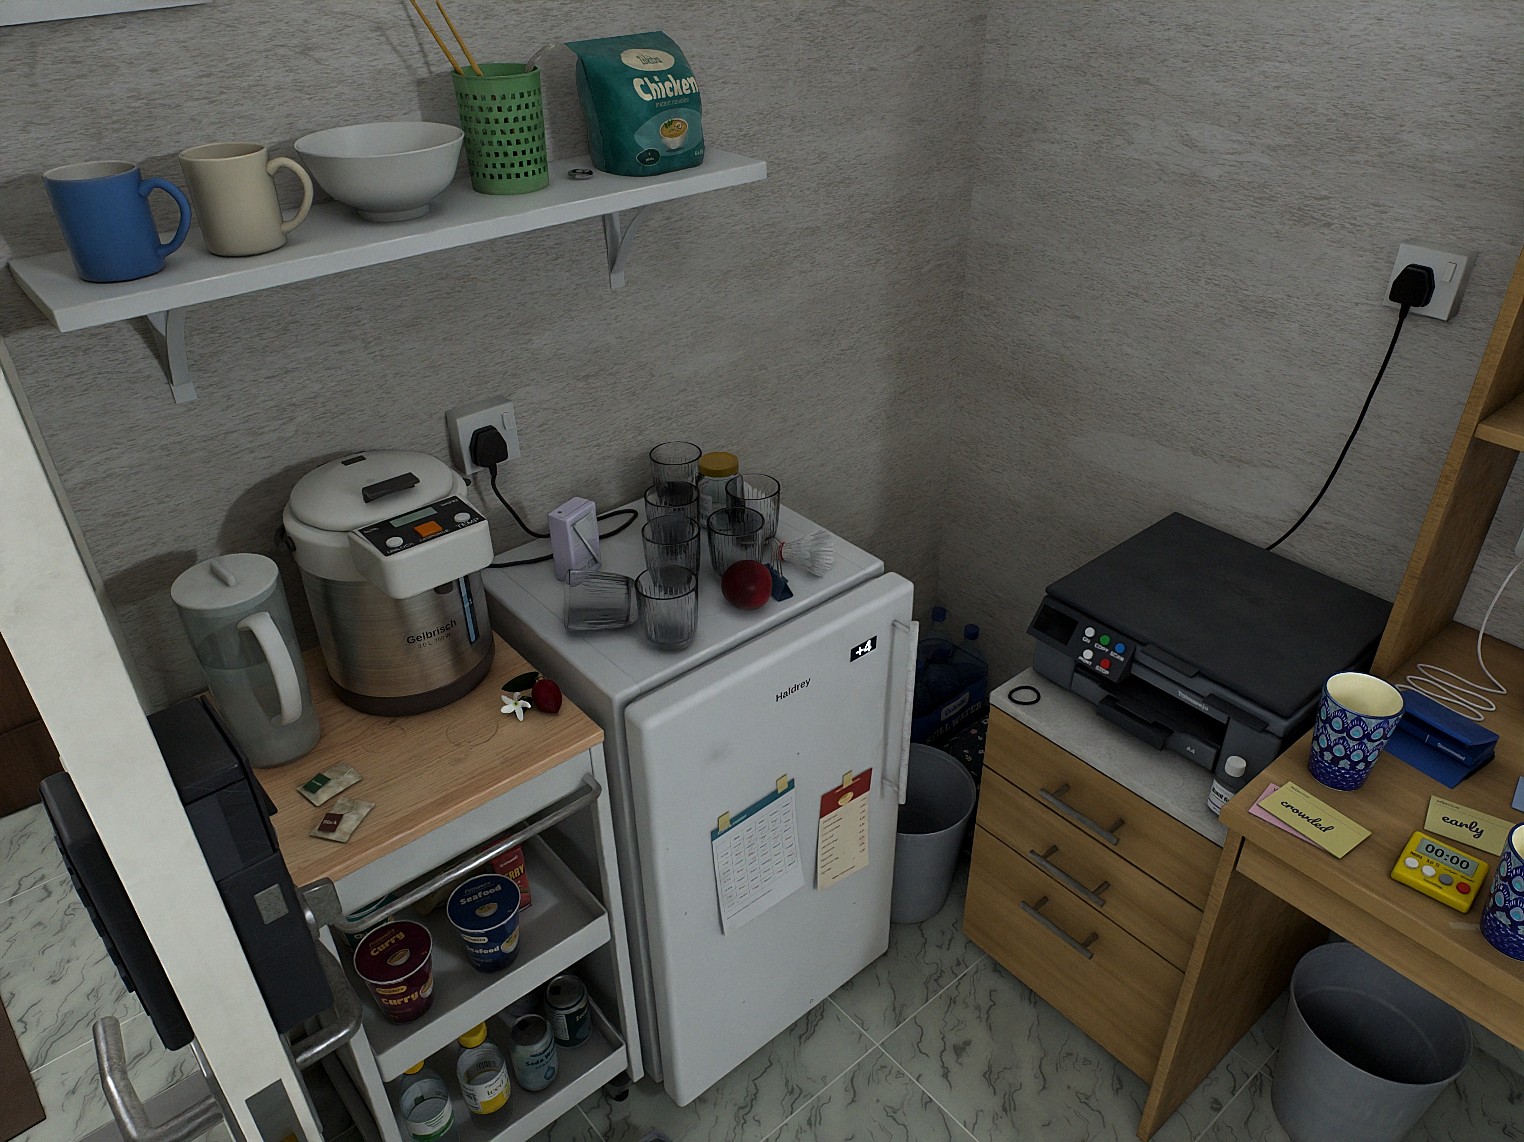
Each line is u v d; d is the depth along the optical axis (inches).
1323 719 51.42
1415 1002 66.61
